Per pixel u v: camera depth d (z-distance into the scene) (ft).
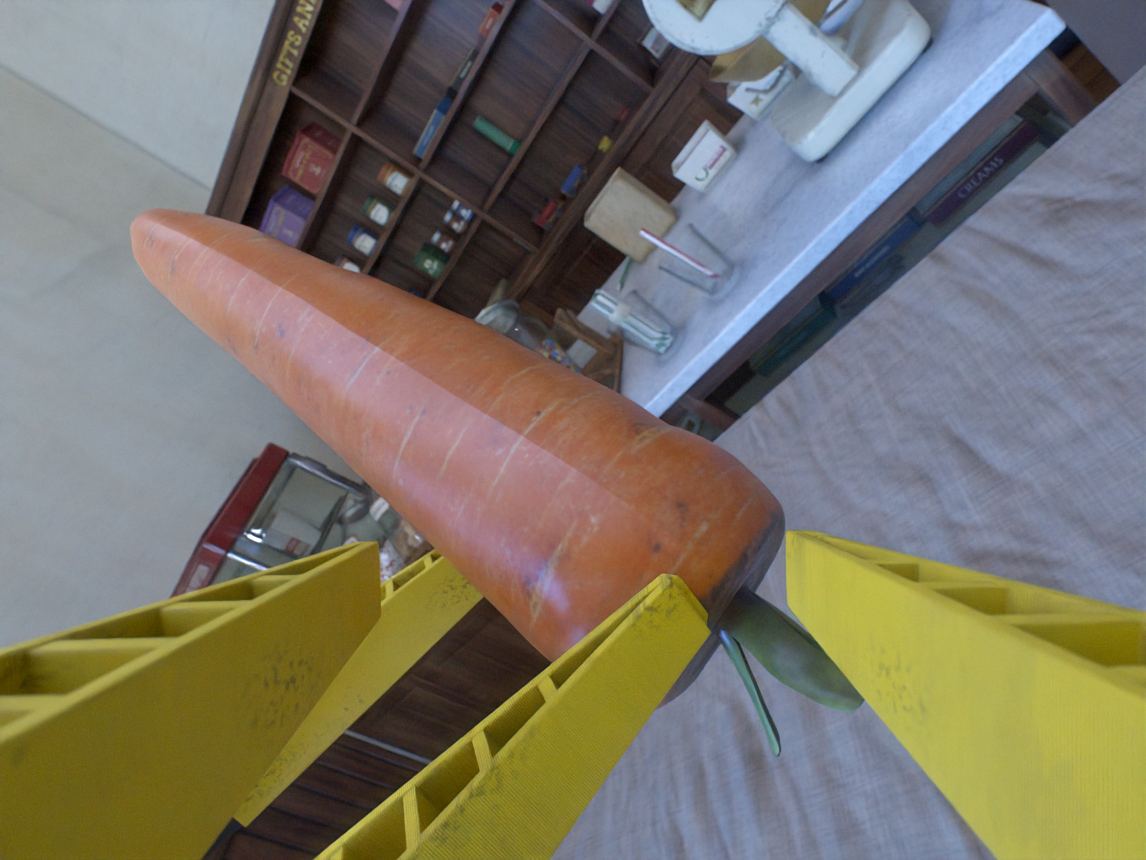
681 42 2.791
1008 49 2.320
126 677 0.165
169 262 0.676
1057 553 1.365
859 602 0.273
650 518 0.408
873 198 2.671
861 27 3.082
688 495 0.417
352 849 0.342
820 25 3.010
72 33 8.604
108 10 8.398
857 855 1.403
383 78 8.194
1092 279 1.618
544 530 0.424
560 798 0.339
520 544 0.435
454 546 0.482
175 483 6.798
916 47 2.744
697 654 0.428
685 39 2.783
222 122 9.151
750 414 2.620
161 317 7.933
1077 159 1.850
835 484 2.017
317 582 0.283
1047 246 1.786
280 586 0.262
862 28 3.066
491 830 0.322
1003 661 0.180
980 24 2.548
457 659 5.214
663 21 2.749
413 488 0.493
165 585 6.158
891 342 2.125
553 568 0.419
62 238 7.820
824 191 2.947
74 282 7.553
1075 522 1.366
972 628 0.194
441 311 0.563
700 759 1.922
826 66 2.821
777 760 1.694
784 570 2.018
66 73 8.924
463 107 8.662
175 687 0.184
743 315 3.051
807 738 1.651
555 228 8.738
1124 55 4.780
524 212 9.413
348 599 0.320
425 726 5.968
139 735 0.168
